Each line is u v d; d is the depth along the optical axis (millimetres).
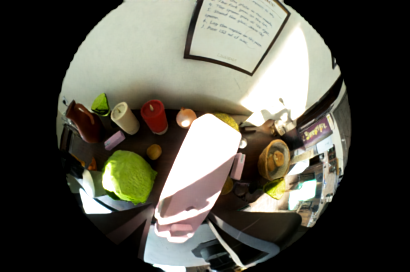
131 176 107
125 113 185
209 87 300
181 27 101
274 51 136
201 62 206
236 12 54
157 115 207
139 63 160
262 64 196
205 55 175
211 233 164
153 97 304
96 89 139
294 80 214
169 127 324
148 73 203
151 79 227
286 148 366
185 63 203
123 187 81
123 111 190
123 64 136
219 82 281
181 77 247
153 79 230
